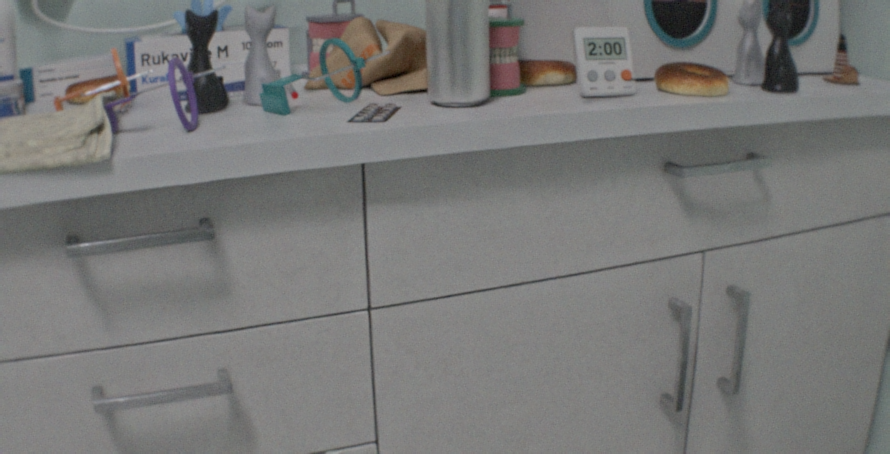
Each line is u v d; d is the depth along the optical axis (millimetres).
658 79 1020
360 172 850
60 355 783
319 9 1364
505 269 937
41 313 764
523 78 1061
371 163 851
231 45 1184
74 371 790
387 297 894
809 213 1094
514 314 957
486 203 908
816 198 1093
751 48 1080
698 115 948
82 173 722
